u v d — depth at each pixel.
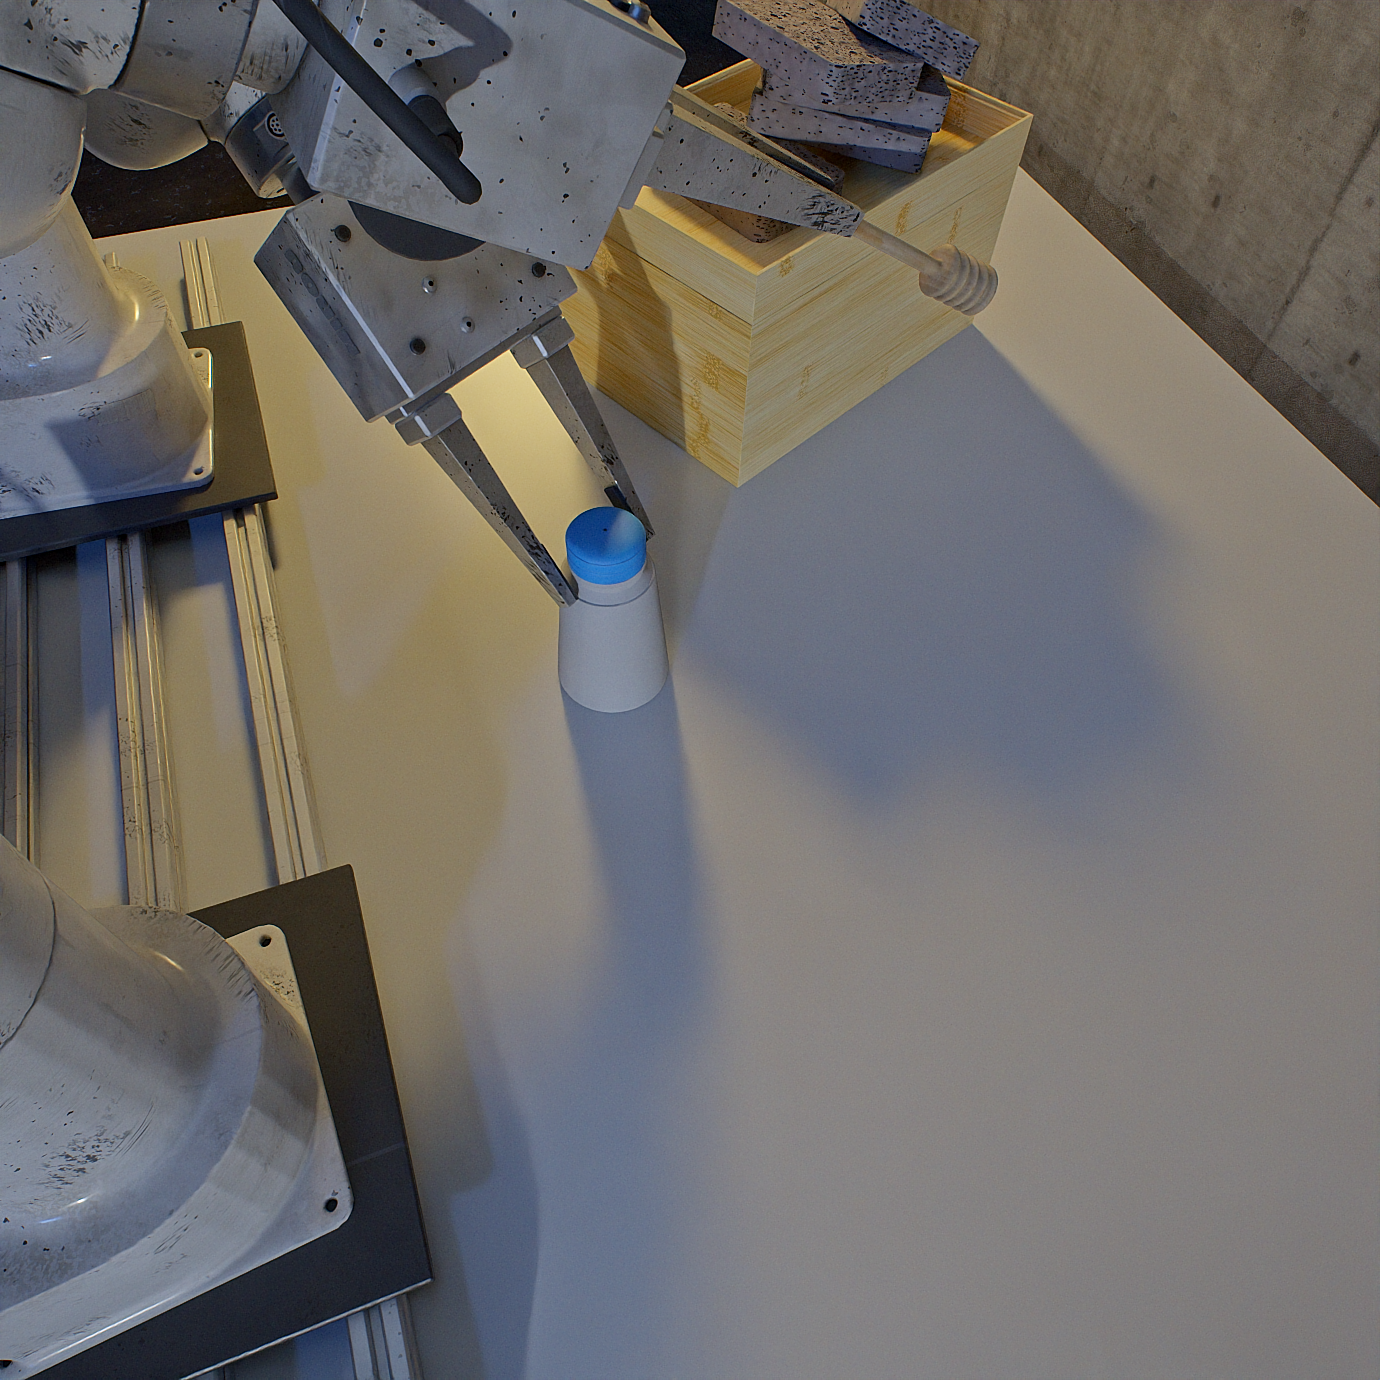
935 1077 0.443
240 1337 0.361
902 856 0.504
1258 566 0.621
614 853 0.501
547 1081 0.439
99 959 0.288
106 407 0.556
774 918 0.484
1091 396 0.710
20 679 0.530
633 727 0.544
